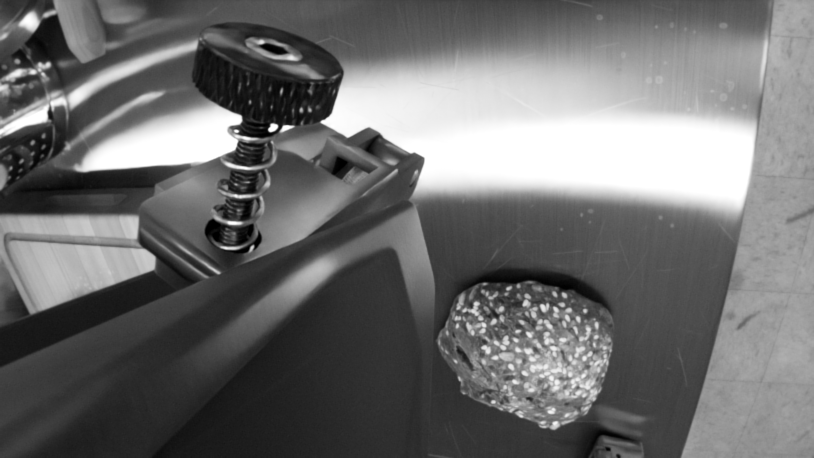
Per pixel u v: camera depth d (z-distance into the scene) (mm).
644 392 351
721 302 300
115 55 340
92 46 289
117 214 358
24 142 344
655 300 314
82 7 277
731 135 252
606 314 314
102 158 393
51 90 357
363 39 287
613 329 316
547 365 311
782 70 979
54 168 419
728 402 1440
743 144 252
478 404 402
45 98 354
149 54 332
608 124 271
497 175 305
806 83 973
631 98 260
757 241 1182
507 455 423
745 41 227
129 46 333
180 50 324
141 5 315
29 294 461
